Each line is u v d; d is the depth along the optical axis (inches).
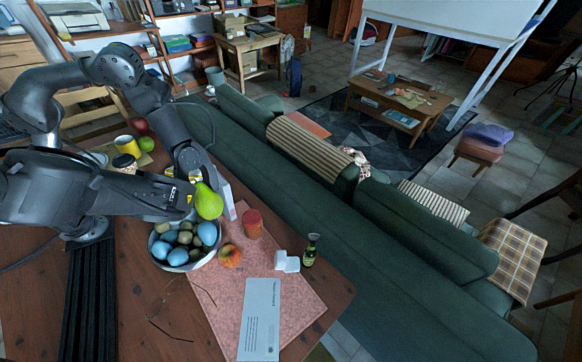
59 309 26.39
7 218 9.23
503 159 95.47
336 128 105.23
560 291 60.53
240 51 108.32
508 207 78.43
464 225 51.70
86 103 107.84
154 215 15.21
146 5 93.95
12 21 80.51
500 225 43.86
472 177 87.60
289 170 40.26
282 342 24.88
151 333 25.10
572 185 62.27
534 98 132.52
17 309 26.32
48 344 24.31
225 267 29.27
